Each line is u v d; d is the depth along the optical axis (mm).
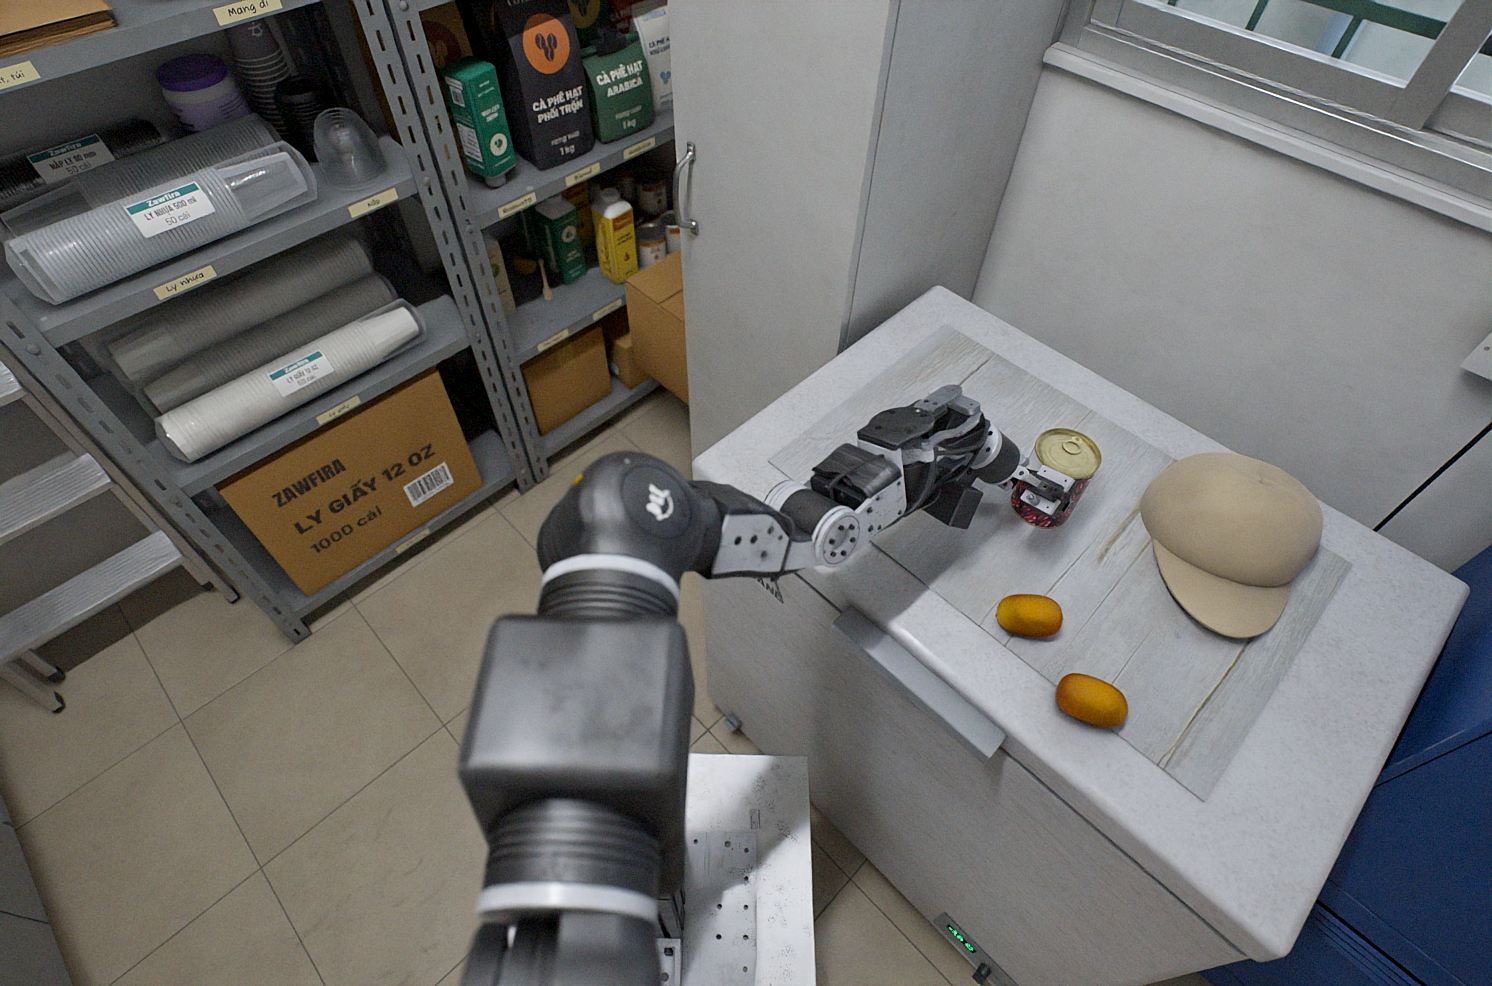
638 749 421
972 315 1242
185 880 1492
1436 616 915
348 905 1468
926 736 997
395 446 1685
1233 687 855
